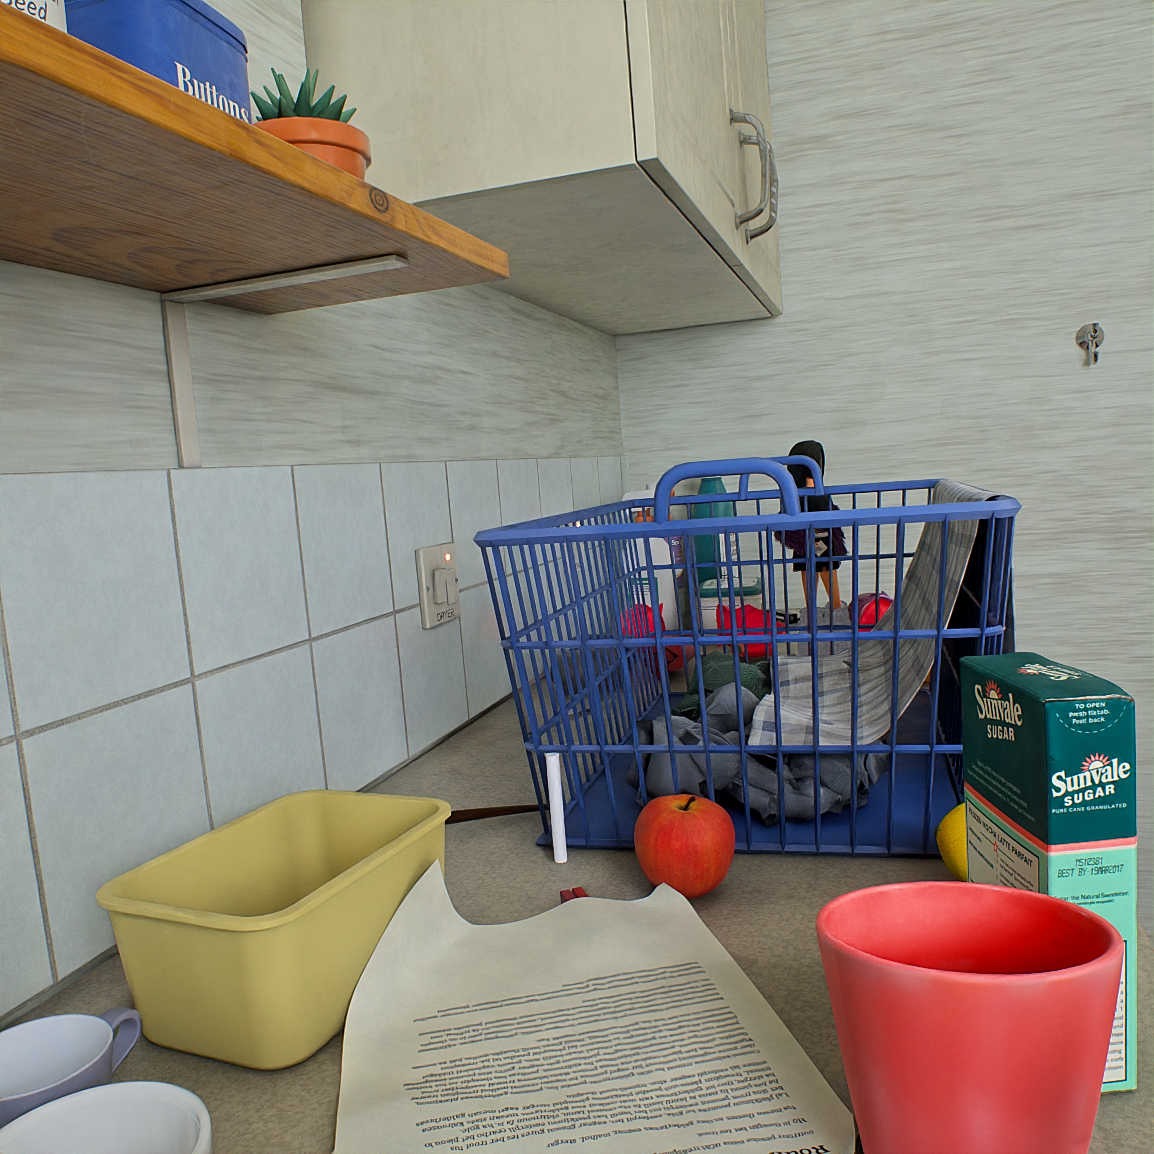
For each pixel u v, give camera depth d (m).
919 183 1.673
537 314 1.457
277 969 0.462
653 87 0.800
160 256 0.592
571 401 1.596
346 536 0.907
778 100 1.725
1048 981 0.315
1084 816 0.393
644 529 0.663
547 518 0.866
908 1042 0.332
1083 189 1.597
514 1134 0.408
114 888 0.507
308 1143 0.420
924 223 1.678
